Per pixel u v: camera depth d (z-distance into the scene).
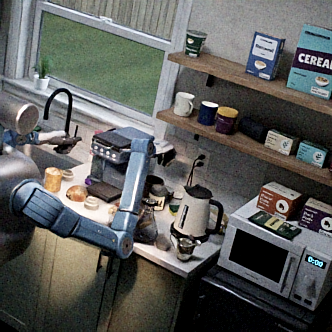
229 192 3.066
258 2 2.770
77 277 2.902
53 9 3.470
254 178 2.977
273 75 2.682
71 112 3.467
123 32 3.266
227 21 2.868
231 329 2.587
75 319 2.977
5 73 3.653
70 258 2.896
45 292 3.029
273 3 2.736
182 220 2.736
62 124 3.525
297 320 2.455
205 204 2.705
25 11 3.512
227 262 2.662
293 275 2.512
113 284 2.784
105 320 2.864
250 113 2.919
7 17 3.562
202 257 2.654
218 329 2.622
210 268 2.786
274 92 2.566
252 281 2.620
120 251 2.493
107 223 2.762
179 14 2.973
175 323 2.653
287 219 2.650
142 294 2.720
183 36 2.987
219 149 3.038
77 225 2.262
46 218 2.130
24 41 3.593
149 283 2.684
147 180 3.088
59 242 2.909
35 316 3.117
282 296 2.590
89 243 2.357
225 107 2.805
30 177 2.206
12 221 2.223
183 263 2.579
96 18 3.378
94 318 2.897
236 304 2.544
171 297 2.630
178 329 2.714
